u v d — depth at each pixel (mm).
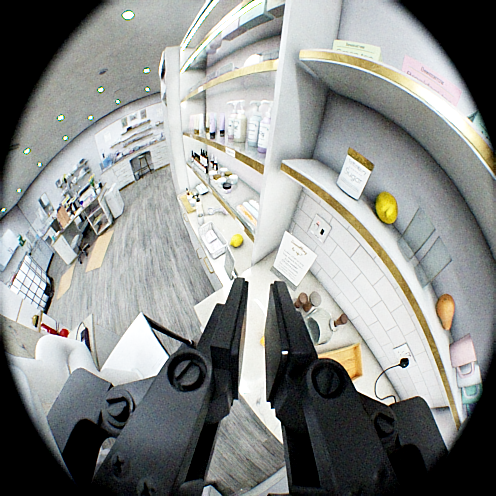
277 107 217
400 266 149
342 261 480
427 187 100
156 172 3389
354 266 433
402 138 118
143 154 2799
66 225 798
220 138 856
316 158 415
